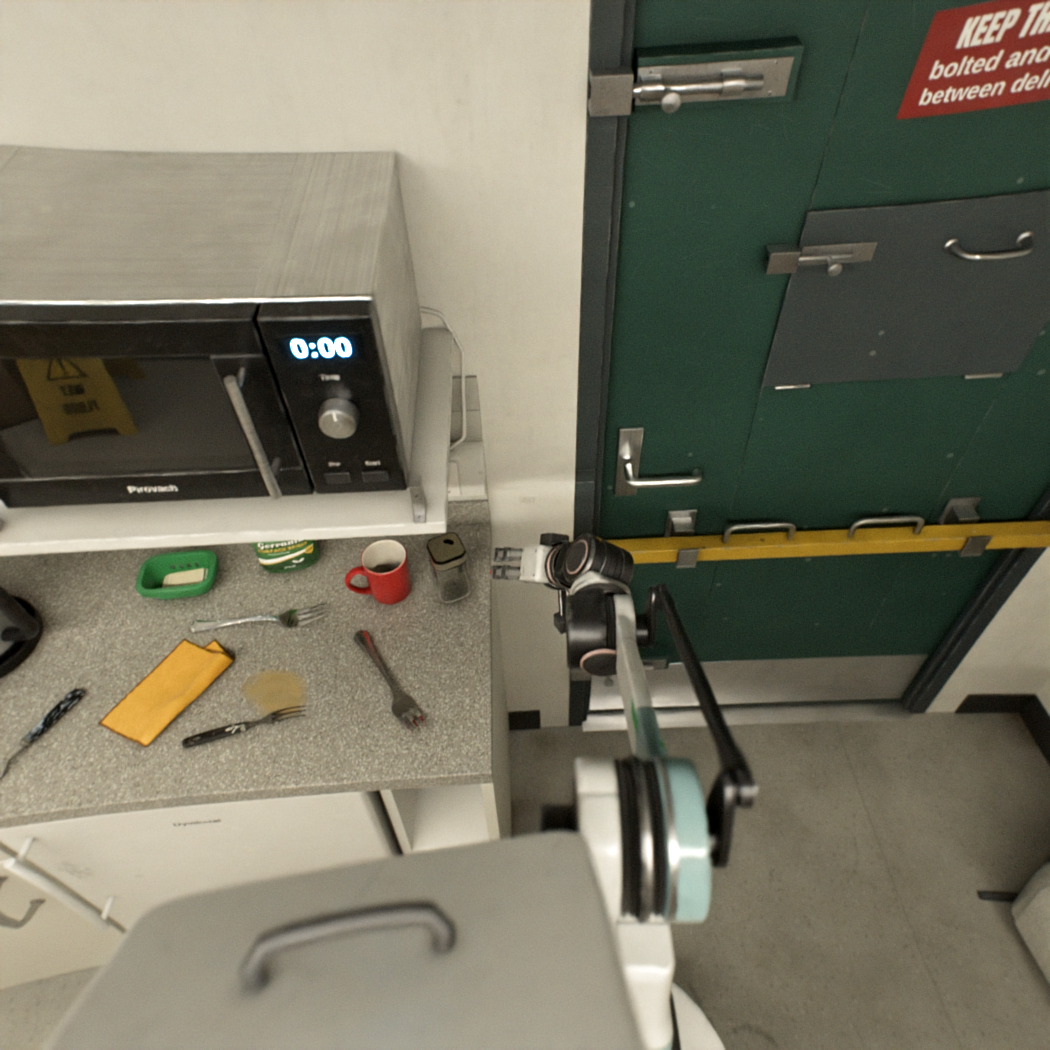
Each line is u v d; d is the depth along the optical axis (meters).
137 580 1.415
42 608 1.434
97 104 0.984
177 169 0.977
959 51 1.019
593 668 0.935
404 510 0.959
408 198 1.074
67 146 1.018
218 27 0.928
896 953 1.866
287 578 1.466
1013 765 2.155
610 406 1.400
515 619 1.831
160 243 0.862
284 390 0.838
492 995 0.371
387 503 0.967
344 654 1.353
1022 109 1.076
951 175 1.129
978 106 1.066
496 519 1.566
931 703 2.215
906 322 1.294
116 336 0.782
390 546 1.410
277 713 1.282
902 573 1.815
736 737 2.203
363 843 1.420
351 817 1.334
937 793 2.101
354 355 0.807
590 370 1.295
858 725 2.225
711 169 1.097
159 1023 0.389
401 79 0.968
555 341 1.254
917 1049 1.765
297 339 0.790
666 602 0.875
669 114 1.042
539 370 1.295
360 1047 0.354
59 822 1.259
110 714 1.289
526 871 0.461
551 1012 0.358
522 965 0.387
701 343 1.310
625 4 0.932
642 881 0.536
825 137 1.077
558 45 0.950
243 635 1.384
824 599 1.879
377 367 0.821
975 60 1.028
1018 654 2.034
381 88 0.975
